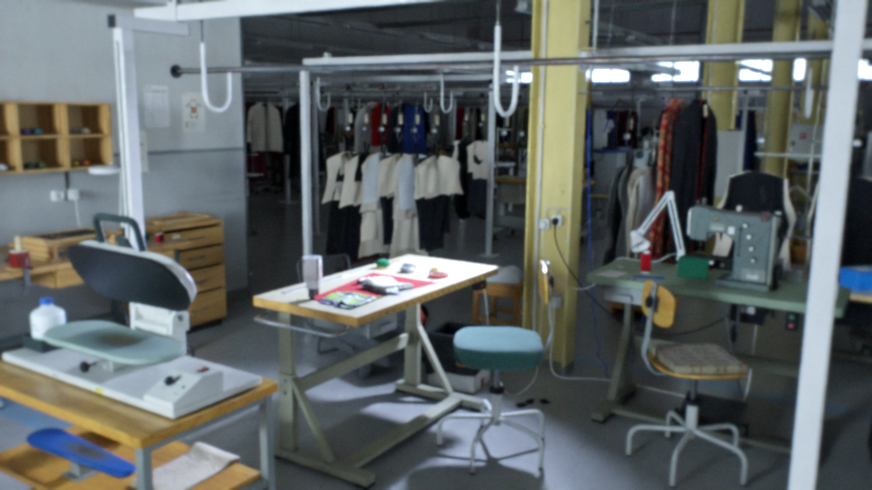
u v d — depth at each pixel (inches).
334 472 128.99
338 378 177.69
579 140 174.81
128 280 92.06
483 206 350.83
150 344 89.54
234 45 236.15
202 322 212.26
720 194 291.30
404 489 126.08
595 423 153.81
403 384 168.56
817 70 519.96
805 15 971.88
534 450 141.20
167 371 91.35
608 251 195.93
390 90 232.57
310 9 104.33
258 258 318.51
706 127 186.81
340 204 235.33
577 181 176.39
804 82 525.31
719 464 136.49
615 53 187.90
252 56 821.87
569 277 178.41
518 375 181.22
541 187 181.19
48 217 190.99
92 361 94.60
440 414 153.37
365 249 239.40
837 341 211.69
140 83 209.33
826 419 157.29
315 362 188.71
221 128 235.21
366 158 240.57
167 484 88.72
